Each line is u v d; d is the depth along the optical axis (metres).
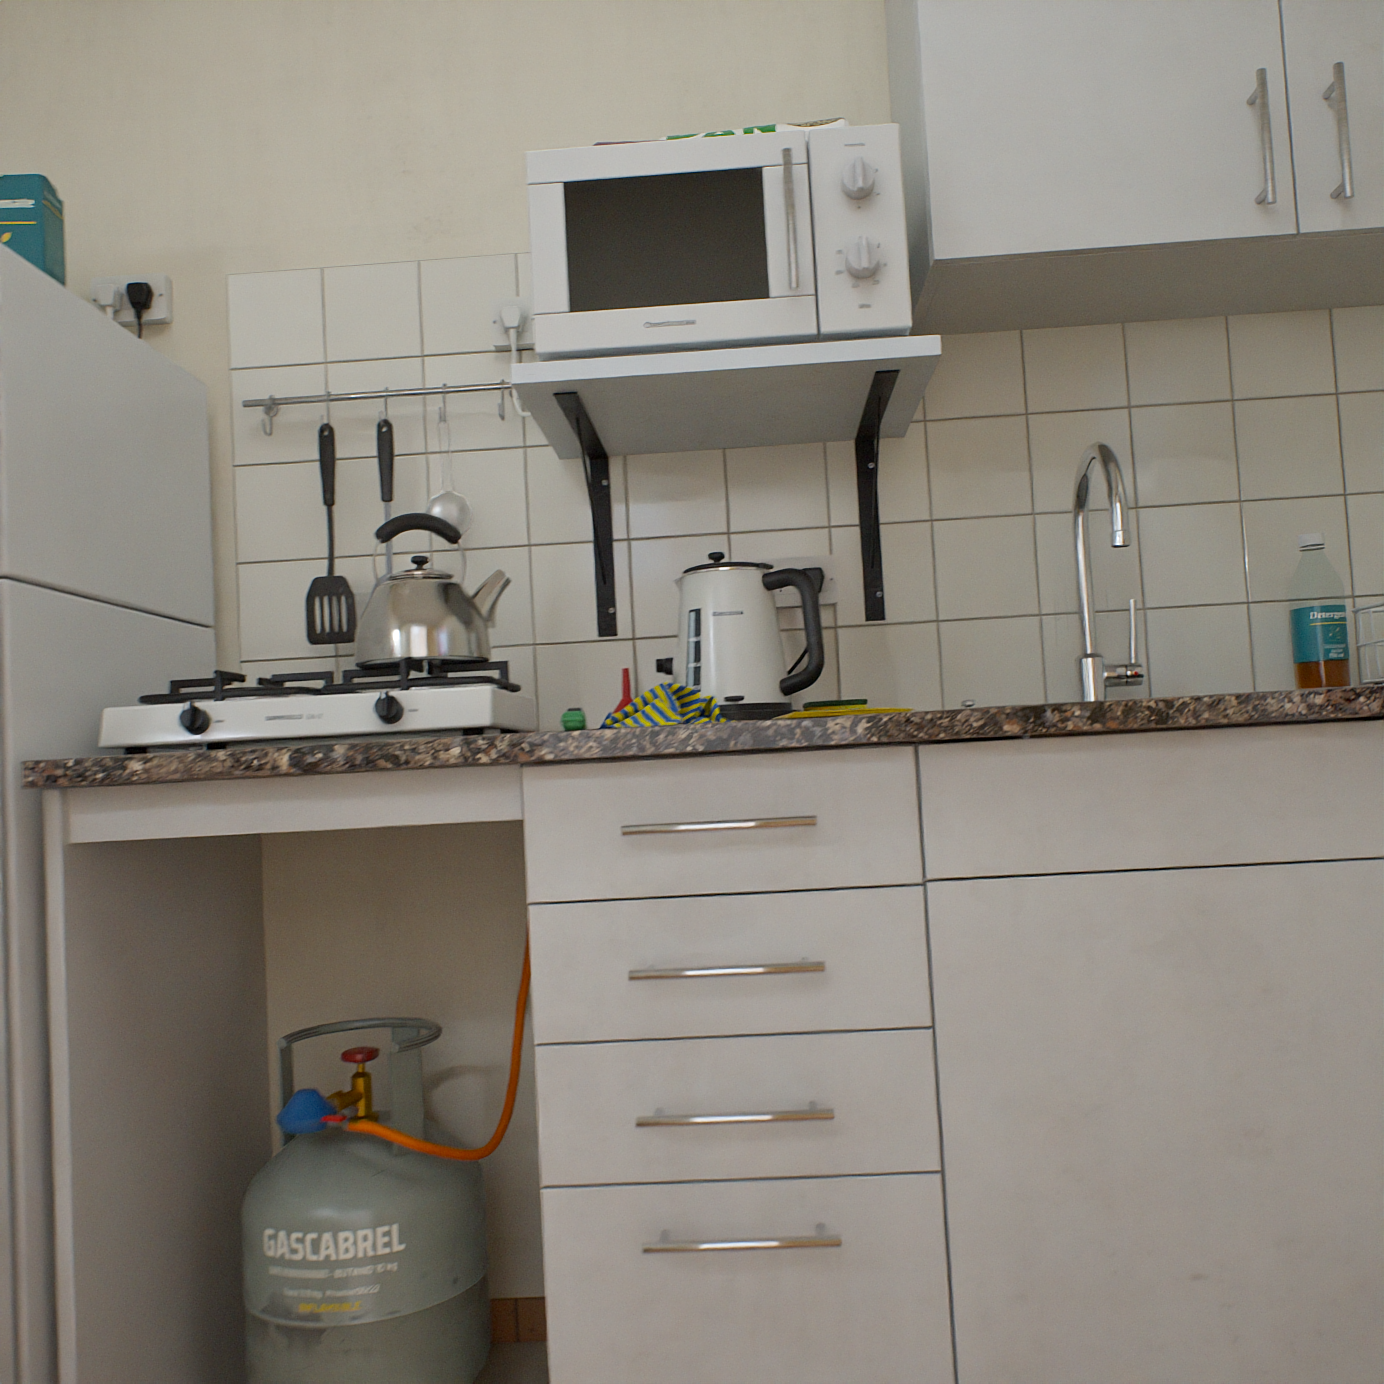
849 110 1.957
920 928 1.338
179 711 1.503
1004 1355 1.312
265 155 2.000
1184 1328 1.305
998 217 1.630
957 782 1.344
